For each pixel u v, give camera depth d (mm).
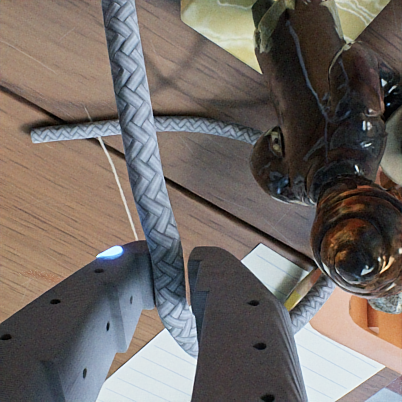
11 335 94
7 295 301
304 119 139
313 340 326
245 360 87
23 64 234
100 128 245
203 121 245
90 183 266
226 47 218
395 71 148
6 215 274
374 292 116
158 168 109
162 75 239
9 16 223
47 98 243
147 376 338
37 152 256
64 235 281
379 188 122
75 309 99
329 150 129
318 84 144
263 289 102
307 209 278
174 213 276
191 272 113
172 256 112
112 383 340
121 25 108
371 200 114
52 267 292
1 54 232
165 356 329
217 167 263
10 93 243
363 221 112
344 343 239
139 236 283
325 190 124
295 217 280
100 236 282
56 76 238
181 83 241
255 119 251
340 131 129
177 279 115
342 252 110
